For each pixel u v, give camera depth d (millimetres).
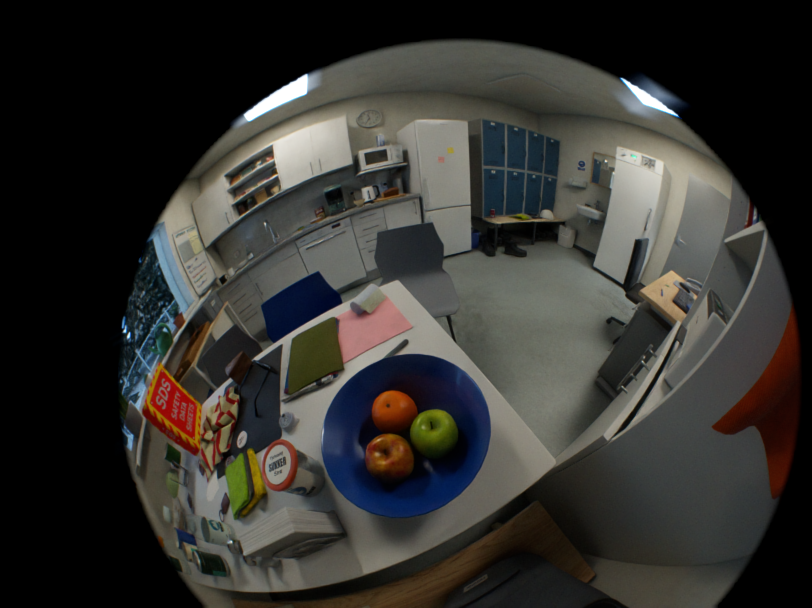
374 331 526
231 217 692
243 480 255
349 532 258
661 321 724
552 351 1432
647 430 218
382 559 236
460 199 1851
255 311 1469
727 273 209
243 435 345
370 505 227
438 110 1030
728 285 227
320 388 429
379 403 311
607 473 329
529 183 2093
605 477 338
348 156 1051
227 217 640
